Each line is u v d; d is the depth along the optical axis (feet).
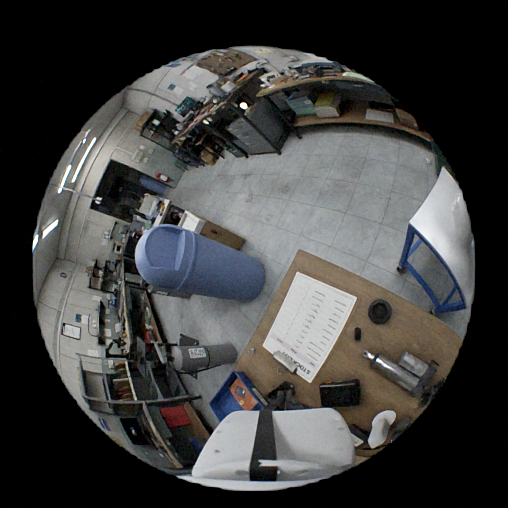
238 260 4.518
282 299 1.888
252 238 5.991
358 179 3.833
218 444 0.224
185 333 7.568
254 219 6.158
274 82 3.497
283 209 5.362
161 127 11.345
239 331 5.399
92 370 4.902
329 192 4.376
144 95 5.884
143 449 2.814
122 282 10.205
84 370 4.403
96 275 11.854
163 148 12.558
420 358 0.840
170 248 3.455
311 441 0.210
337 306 1.465
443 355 0.649
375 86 1.291
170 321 8.906
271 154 6.474
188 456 3.756
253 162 7.175
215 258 3.909
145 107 8.002
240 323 5.451
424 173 2.477
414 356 0.848
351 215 3.841
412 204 2.785
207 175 10.297
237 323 5.537
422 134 1.772
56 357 3.059
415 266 2.629
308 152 5.174
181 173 14.785
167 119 10.042
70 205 8.642
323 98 3.726
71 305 7.082
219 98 4.154
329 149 4.612
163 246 3.332
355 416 1.029
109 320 8.770
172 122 9.728
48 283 6.100
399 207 3.019
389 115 2.513
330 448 0.171
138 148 11.092
